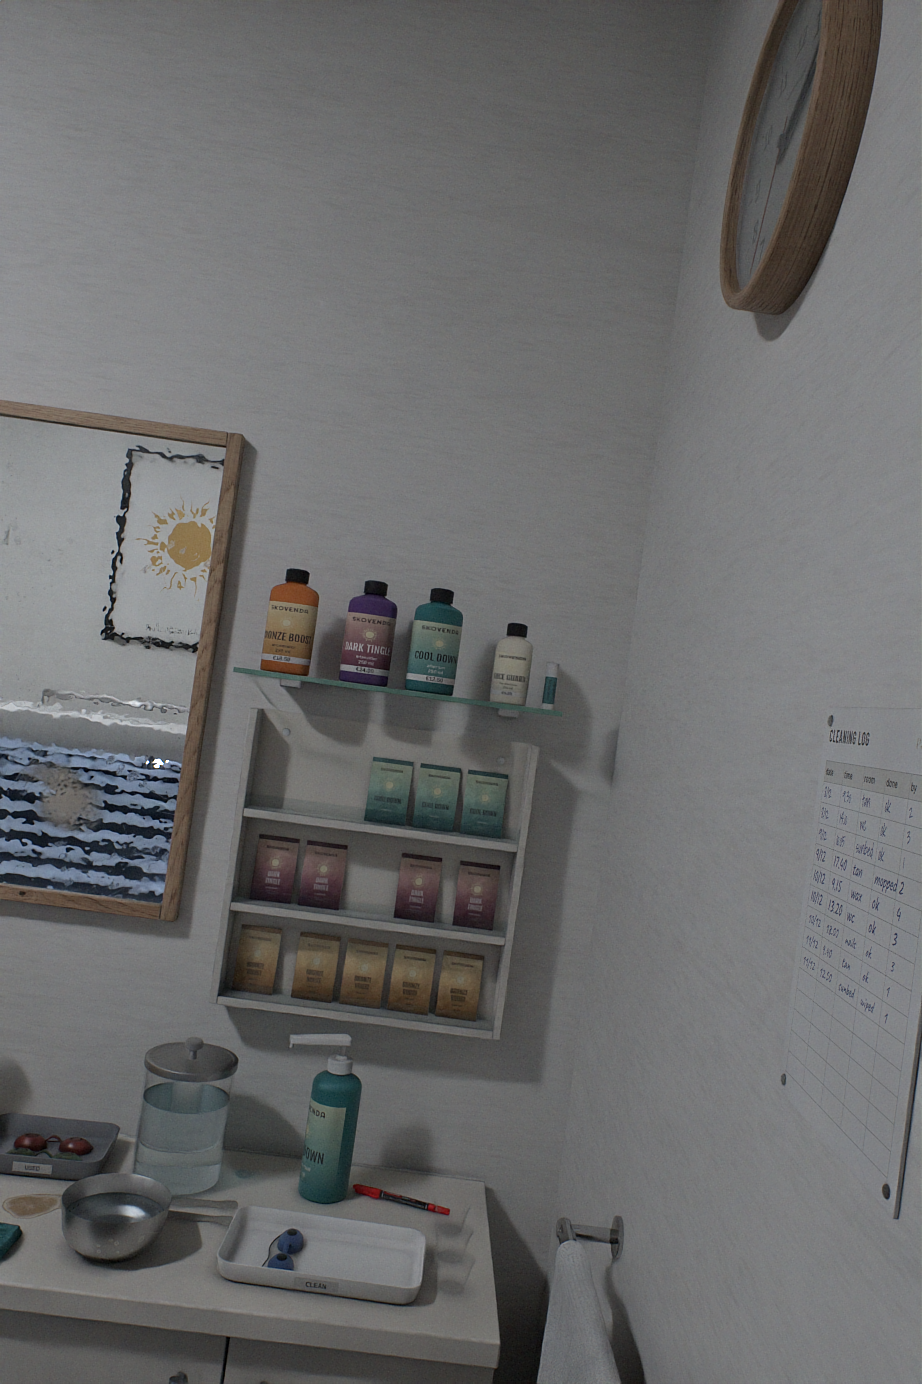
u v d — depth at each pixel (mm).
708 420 1289
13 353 1595
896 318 740
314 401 1607
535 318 1618
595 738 1612
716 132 1489
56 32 1603
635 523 1618
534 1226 1601
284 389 1606
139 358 1600
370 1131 1596
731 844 958
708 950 984
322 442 1606
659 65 1628
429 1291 1271
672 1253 967
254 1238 1332
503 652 1527
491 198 1618
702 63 1630
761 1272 748
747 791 932
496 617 1610
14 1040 1583
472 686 1608
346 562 1605
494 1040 1603
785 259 939
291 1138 1592
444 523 1610
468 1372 1206
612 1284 1177
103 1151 1509
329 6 1615
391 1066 1598
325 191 1611
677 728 1231
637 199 1624
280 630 1504
